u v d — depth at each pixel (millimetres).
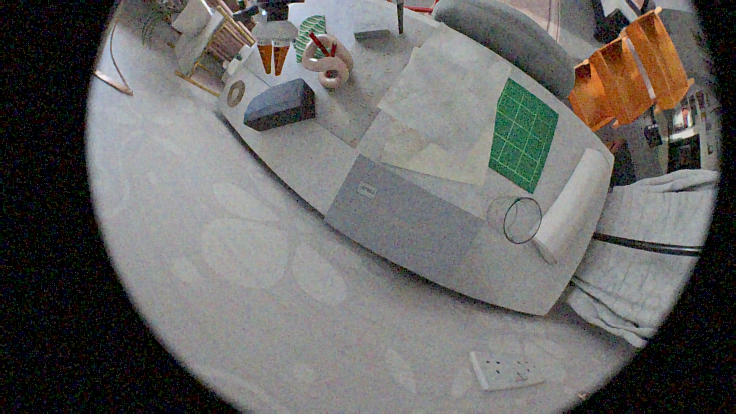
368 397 51
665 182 177
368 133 389
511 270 325
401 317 201
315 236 298
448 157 376
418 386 77
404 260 243
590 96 1060
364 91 407
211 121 348
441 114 391
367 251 365
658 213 166
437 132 384
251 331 65
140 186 58
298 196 405
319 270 217
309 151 383
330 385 53
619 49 658
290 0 236
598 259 334
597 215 336
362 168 270
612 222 356
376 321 172
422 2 1373
